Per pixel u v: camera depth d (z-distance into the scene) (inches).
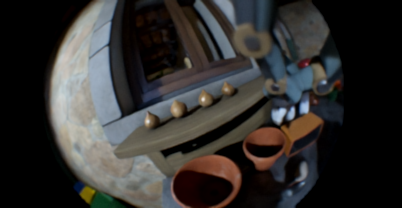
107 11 6.97
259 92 6.66
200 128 5.37
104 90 9.04
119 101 10.41
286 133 4.90
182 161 8.84
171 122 7.77
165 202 3.94
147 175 10.56
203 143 9.81
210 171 6.43
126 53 14.97
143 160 10.65
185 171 5.91
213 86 12.96
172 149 11.68
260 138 7.40
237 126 10.50
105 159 8.20
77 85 6.76
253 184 3.78
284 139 4.10
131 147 4.40
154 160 8.24
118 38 12.47
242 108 6.14
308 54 28.24
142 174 10.31
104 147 8.52
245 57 22.18
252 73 15.02
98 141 8.23
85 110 7.58
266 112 12.21
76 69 6.23
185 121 6.85
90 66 7.83
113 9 7.52
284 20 36.58
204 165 6.63
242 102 6.16
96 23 6.59
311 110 4.97
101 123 8.72
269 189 2.07
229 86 8.74
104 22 7.51
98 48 8.10
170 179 7.96
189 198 3.43
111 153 8.84
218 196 3.95
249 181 4.41
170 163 8.50
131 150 4.29
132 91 15.66
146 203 9.00
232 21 20.59
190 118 7.16
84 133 7.01
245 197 2.75
